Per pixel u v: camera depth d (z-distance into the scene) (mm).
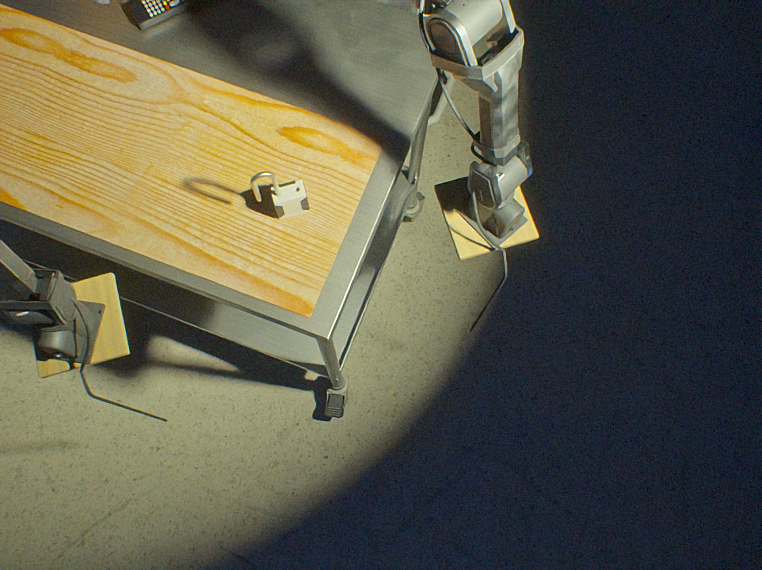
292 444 1908
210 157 1166
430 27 782
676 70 2278
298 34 1243
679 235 2105
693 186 2154
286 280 1103
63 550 1820
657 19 2337
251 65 1223
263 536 1836
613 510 1867
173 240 1121
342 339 1691
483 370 1975
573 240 2096
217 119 1187
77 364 1049
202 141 1175
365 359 1981
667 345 2003
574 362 1985
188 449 1901
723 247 2095
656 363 1987
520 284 2053
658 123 2219
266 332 1694
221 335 1691
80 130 1178
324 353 1346
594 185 2151
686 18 2339
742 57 2296
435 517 1856
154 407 1933
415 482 1882
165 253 1114
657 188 2151
